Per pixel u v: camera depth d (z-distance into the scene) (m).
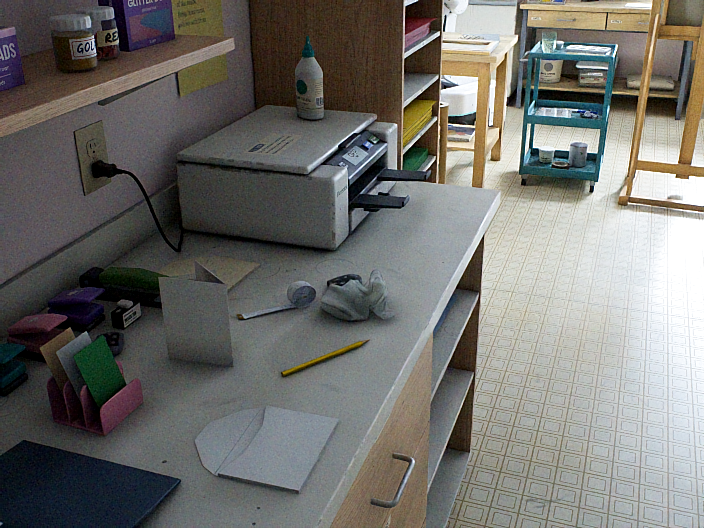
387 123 1.858
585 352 2.923
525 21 5.883
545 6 5.756
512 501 2.217
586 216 4.130
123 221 1.559
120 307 1.314
